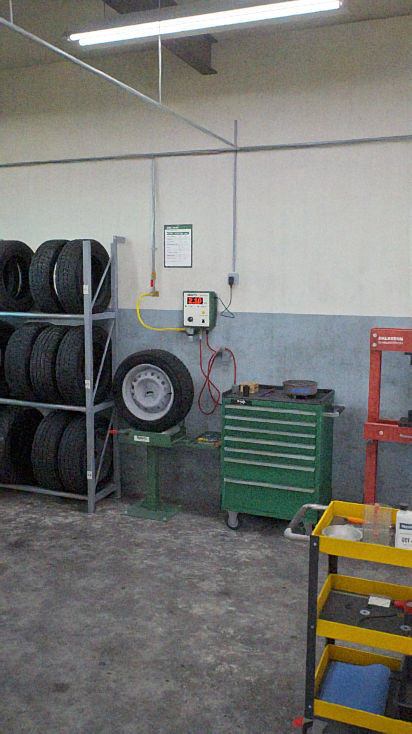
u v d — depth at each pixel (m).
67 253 4.604
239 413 4.367
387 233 4.309
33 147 5.249
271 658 3.039
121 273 5.094
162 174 4.858
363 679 2.614
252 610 3.469
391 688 2.587
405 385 4.390
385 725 2.336
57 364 4.660
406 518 2.255
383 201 4.293
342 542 2.309
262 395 4.422
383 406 4.463
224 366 4.868
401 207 4.256
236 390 4.446
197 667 2.965
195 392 4.985
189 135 4.740
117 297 4.981
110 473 5.148
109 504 5.035
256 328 4.735
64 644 3.143
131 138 4.916
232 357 4.834
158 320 5.025
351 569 3.955
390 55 4.164
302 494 4.272
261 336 4.729
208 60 4.569
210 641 3.175
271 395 4.470
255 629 3.284
